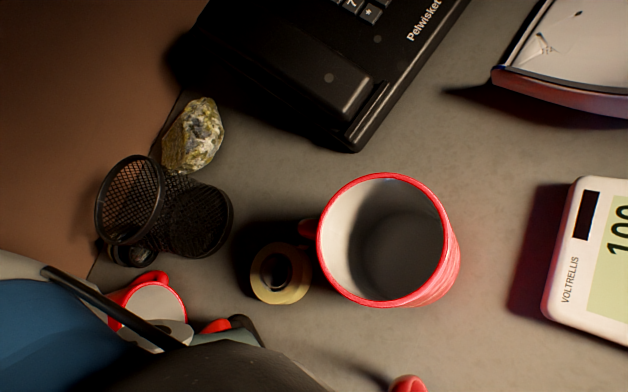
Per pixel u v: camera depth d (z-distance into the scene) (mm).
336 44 324
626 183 224
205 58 460
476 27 312
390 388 205
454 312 262
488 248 263
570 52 267
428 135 306
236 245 362
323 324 302
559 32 274
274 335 318
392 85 310
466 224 274
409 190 223
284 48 293
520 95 281
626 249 216
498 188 271
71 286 57
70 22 350
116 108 410
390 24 316
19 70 336
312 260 321
